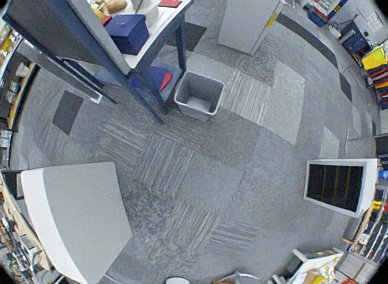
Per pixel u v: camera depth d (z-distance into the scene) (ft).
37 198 1.332
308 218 4.058
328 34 5.291
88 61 1.388
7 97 3.113
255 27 3.270
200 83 3.560
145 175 4.230
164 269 3.843
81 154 4.261
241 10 2.822
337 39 5.338
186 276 3.810
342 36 4.838
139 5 1.107
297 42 4.917
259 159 4.311
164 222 4.078
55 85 4.560
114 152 4.289
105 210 3.010
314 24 5.297
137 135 4.352
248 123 4.424
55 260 1.173
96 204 2.728
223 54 4.683
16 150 4.170
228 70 4.611
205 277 3.806
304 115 4.492
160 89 3.747
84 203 2.315
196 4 5.035
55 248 1.228
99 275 1.617
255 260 3.890
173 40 4.736
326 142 4.396
